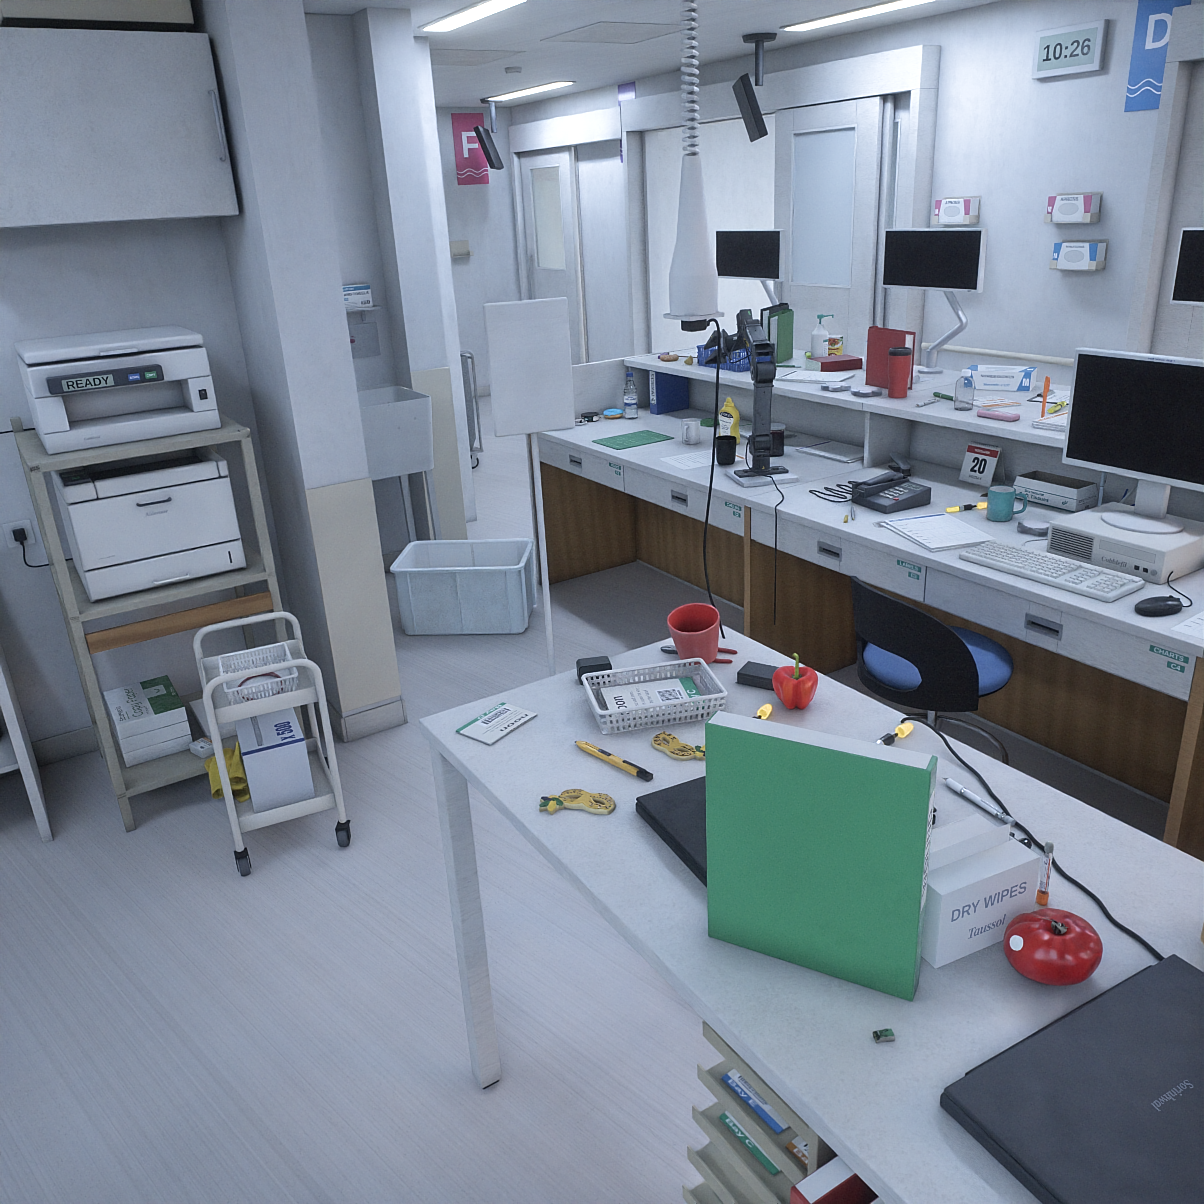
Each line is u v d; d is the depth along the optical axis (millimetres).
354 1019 2386
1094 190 4847
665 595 4785
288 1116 2140
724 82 6595
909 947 1146
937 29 5353
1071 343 5134
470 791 3283
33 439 3057
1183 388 2517
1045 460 3345
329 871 2925
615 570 5139
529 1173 1985
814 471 3723
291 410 3202
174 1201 1969
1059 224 5037
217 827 3166
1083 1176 928
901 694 2631
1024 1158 948
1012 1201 939
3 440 3239
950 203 5451
